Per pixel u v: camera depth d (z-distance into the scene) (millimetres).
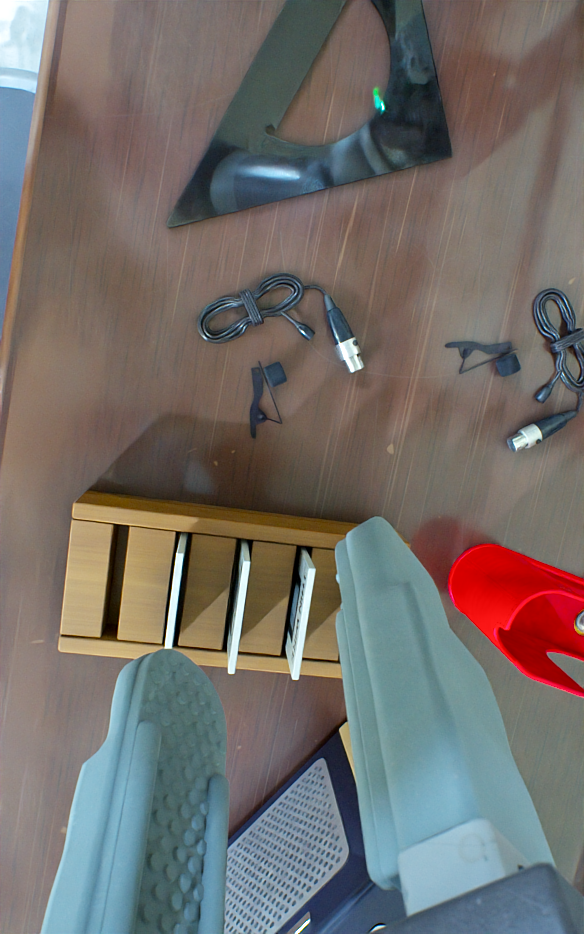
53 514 339
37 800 361
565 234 346
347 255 336
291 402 344
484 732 108
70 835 127
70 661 351
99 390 333
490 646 376
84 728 358
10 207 877
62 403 332
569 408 361
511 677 381
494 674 379
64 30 307
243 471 346
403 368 348
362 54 323
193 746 151
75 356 329
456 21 325
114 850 118
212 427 341
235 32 315
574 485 367
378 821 91
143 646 324
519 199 341
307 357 341
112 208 321
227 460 345
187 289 330
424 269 341
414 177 334
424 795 89
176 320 332
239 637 299
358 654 115
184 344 334
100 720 358
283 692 367
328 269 336
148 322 330
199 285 330
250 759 371
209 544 321
